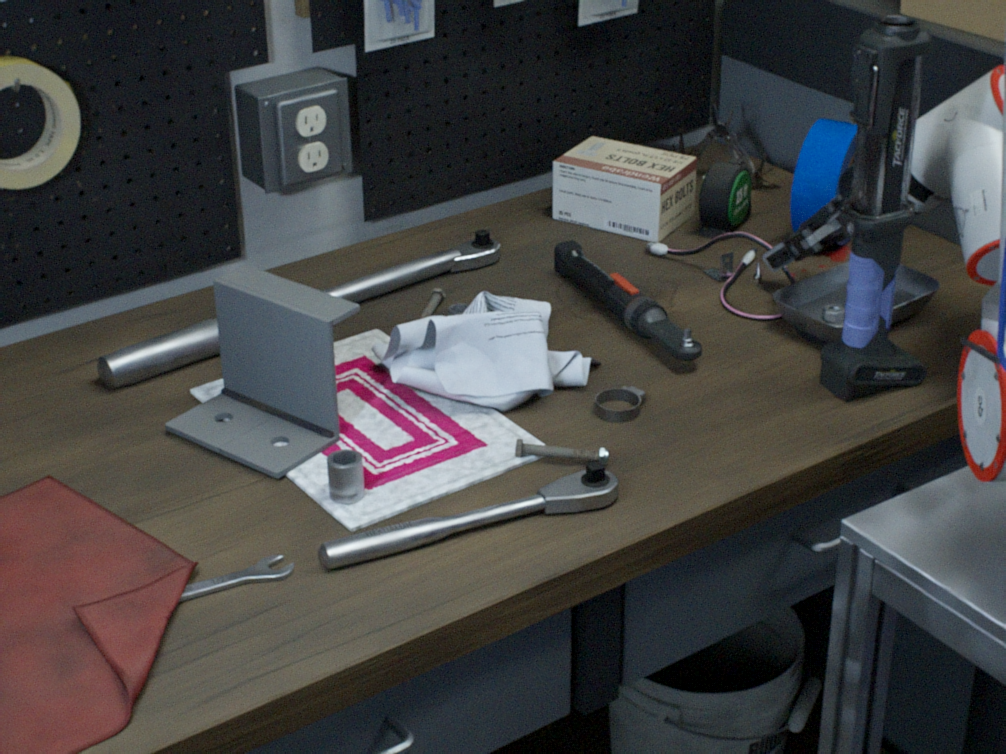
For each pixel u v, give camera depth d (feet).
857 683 4.895
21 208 5.410
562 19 6.393
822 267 5.995
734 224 6.220
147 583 4.380
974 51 5.853
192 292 5.878
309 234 6.197
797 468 4.841
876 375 5.150
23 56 5.218
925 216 6.269
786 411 5.121
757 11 6.671
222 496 4.744
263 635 4.192
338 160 5.878
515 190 6.690
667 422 5.072
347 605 4.296
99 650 4.142
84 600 4.322
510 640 4.579
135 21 5.389
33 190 5.410
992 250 4.907
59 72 5.307
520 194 6.714
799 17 6.493
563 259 5.900
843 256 6.072
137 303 5.887
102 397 5.241
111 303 5.827
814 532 5.207
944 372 5.322
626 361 5.408
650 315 5.463
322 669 4.074
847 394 5.148
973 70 5.881
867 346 5.121
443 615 4.255
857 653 4.855
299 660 4.105
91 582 4.389
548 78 6.465
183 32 5.501
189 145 5.675
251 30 5.643
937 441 5.193
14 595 4.344
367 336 5.545
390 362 5.251
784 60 6.627
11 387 5.303
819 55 6.465
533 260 6.075
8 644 4.167
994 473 4.204
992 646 4.386
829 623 7.423
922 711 7.088
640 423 5.068
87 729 3.886
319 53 5.923
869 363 5.114
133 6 5.365
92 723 3.904
